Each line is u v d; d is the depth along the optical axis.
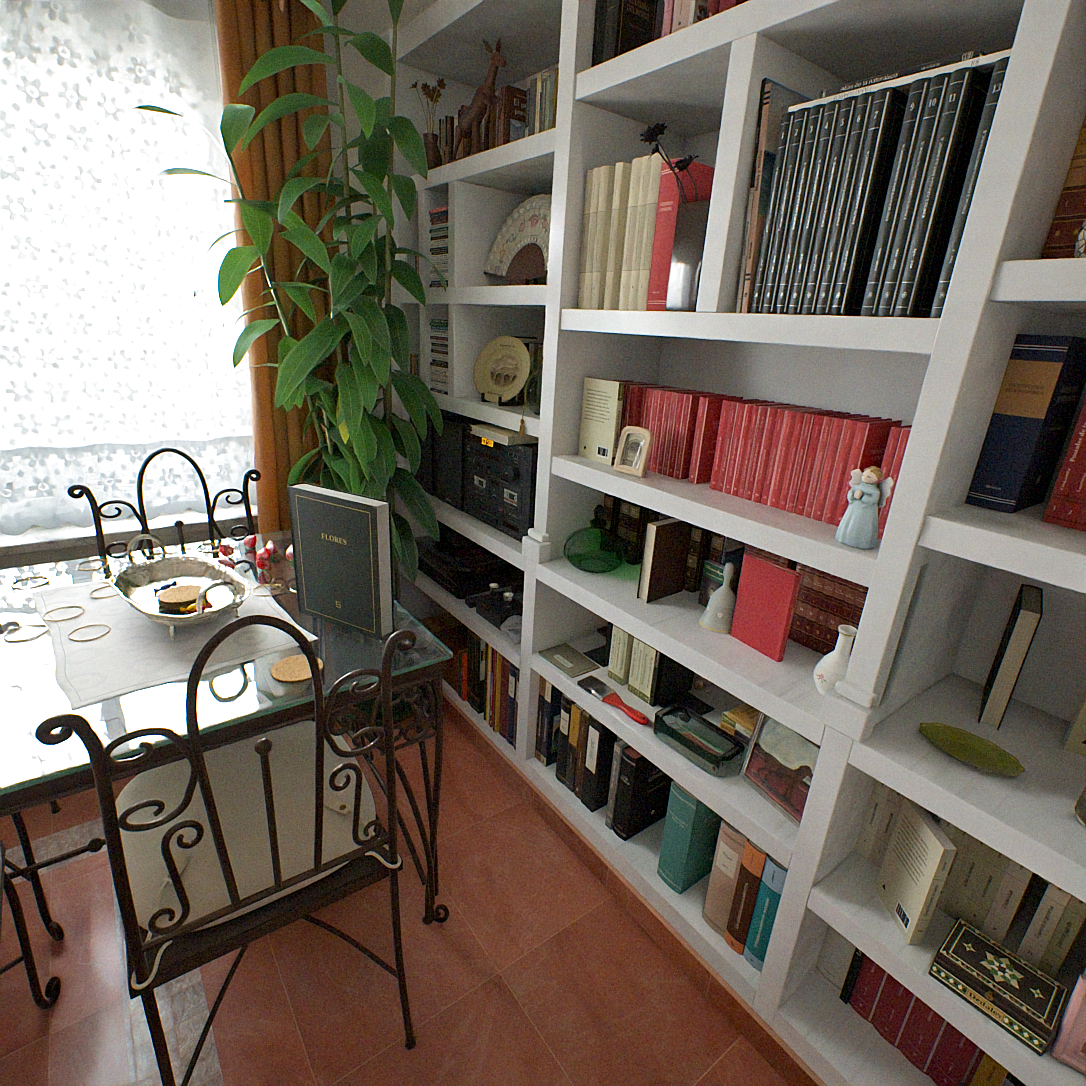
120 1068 1.149
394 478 1.887
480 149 1.668
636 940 1.450
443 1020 1.260
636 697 1.532
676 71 1.100
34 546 1.671
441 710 1.251
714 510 1.153
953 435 0.830
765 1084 1.185
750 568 1.212
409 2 1.867
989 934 0.995
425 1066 1.181
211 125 1.639
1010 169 0.717
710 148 1.428
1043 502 0.974
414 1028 1.243
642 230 1.223
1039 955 0.942
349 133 1.880
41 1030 1.201
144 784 1.140
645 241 1.219
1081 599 1.013
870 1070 1.103
